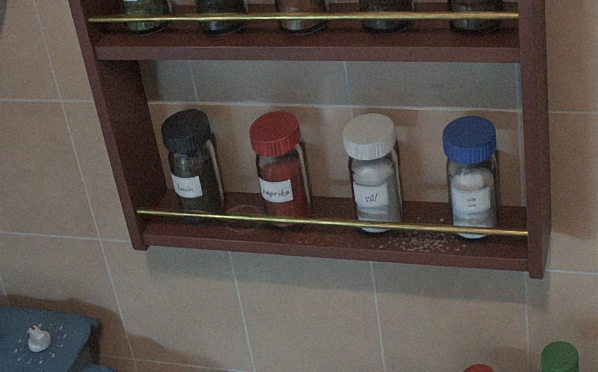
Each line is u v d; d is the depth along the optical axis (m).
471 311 1.062
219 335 1.188
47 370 1.145
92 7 0.942
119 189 1.020
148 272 1.171
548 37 0.887
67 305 1.239
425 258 0.956
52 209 1.166
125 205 1.028
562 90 0.908
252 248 1.013
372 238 0.982
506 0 0.882
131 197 1.025
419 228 0.943
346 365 1.152
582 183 0.949
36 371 1.146
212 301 1.164
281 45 0.890
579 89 0.903
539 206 0.887
